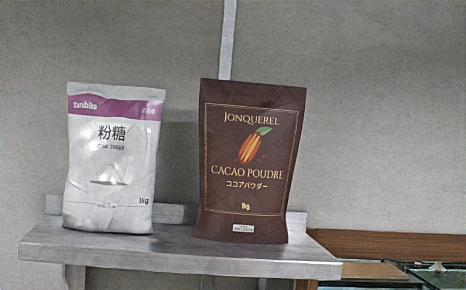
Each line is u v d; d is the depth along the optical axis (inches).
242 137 43.30
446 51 51.20
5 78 46.53
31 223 47.46
